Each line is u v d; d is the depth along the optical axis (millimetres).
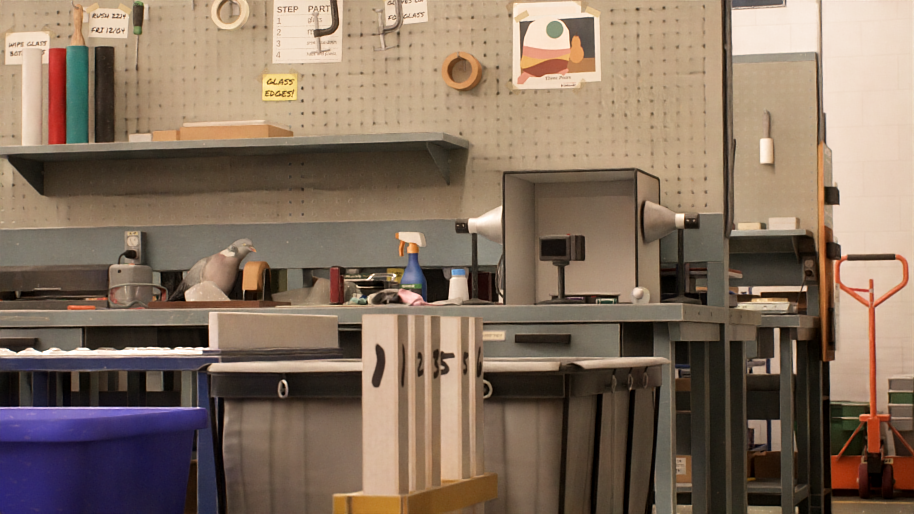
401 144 6109
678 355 6419
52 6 6634
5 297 6264
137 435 3172
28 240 6623
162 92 6526
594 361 3568
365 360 2910
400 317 2913
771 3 12403
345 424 3481
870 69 12241
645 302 5506
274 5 6439
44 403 4569
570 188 6022
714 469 6042
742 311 6424
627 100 6146
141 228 6525
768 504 8773
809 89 8799
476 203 6252
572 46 6192
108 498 3132
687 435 6037
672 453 5393
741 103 8868
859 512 9909
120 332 5989
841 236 12247
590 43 6178
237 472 3519
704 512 5953
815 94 8789
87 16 6599
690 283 6617
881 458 10627
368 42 6358
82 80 6398
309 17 6408
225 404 3546
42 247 6610
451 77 6258
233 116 6462
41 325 5781
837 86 12286
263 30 6447
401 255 6133
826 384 9252
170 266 6496
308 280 6437
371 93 6350
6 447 3038
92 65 6591
